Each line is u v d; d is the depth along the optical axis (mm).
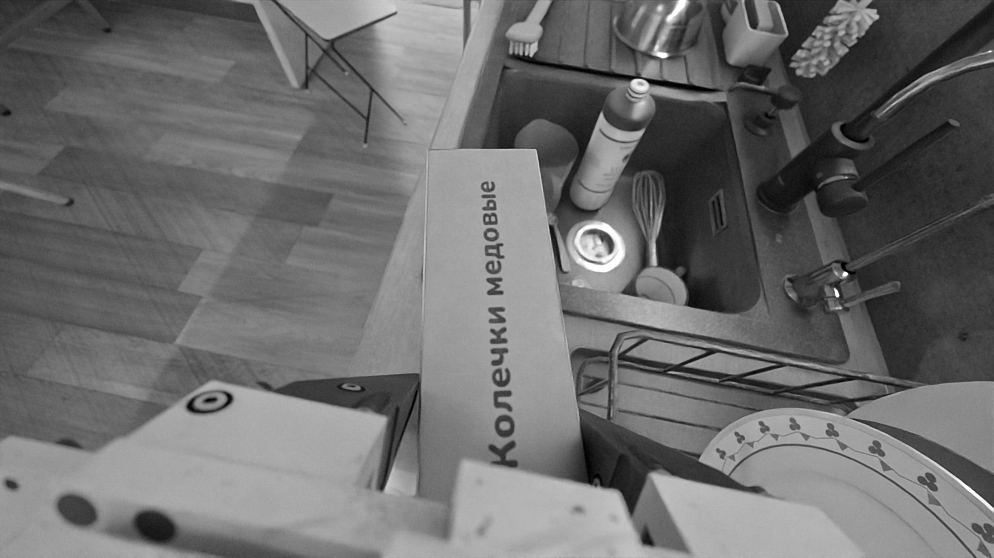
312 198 1565
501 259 154
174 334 1263
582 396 367
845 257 468
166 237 1438
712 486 84
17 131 1652
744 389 355
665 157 705
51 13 1771
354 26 1287
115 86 1822
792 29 653
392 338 389
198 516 53
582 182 661
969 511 161
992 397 214
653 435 353
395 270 427
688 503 77
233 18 2120
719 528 72
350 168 1654
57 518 54
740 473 272
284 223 1498
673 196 708
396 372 372
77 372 1188
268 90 1868
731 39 636
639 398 369
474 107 554
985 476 177
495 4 709
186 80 1871
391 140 1749
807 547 72
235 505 55
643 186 756
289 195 1566
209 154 1648
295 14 1302
